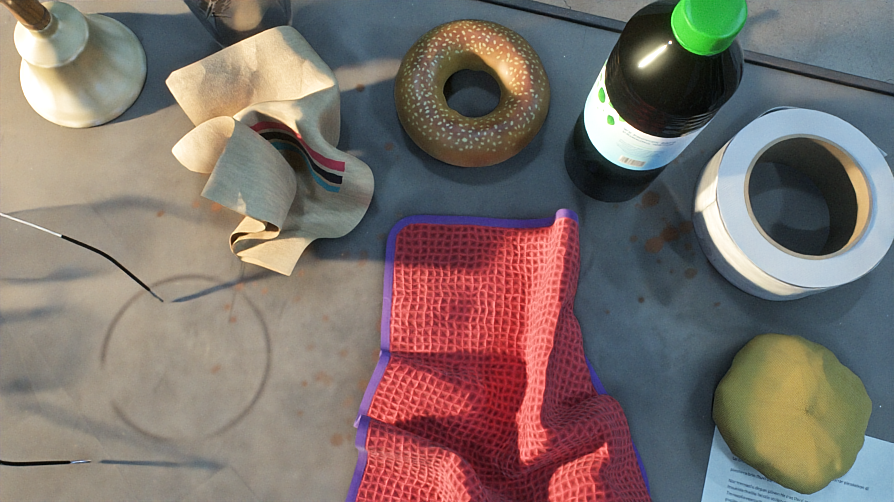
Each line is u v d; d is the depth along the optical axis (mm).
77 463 476
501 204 533
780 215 542
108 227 515
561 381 488
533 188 537
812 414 483
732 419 486
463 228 524
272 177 464
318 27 554
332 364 504
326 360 504
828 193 540
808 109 561
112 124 531
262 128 491
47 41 477
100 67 507
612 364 514
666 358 517
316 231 506
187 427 491
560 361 488
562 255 482
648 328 520
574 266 484
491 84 552
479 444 490
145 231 516
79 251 511
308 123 475
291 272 516
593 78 557
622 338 518
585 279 525
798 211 544
